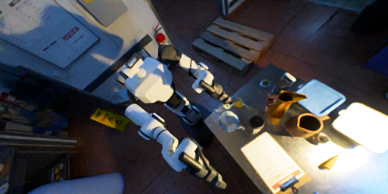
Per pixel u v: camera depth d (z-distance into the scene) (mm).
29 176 2344
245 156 795
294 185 664
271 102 741
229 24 2278
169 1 3868
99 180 1685
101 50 1667
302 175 670
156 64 717
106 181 1743
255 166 755
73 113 3211
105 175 1842
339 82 1526
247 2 2587
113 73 1946
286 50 1924
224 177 1538
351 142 660
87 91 1899
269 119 835
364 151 631
